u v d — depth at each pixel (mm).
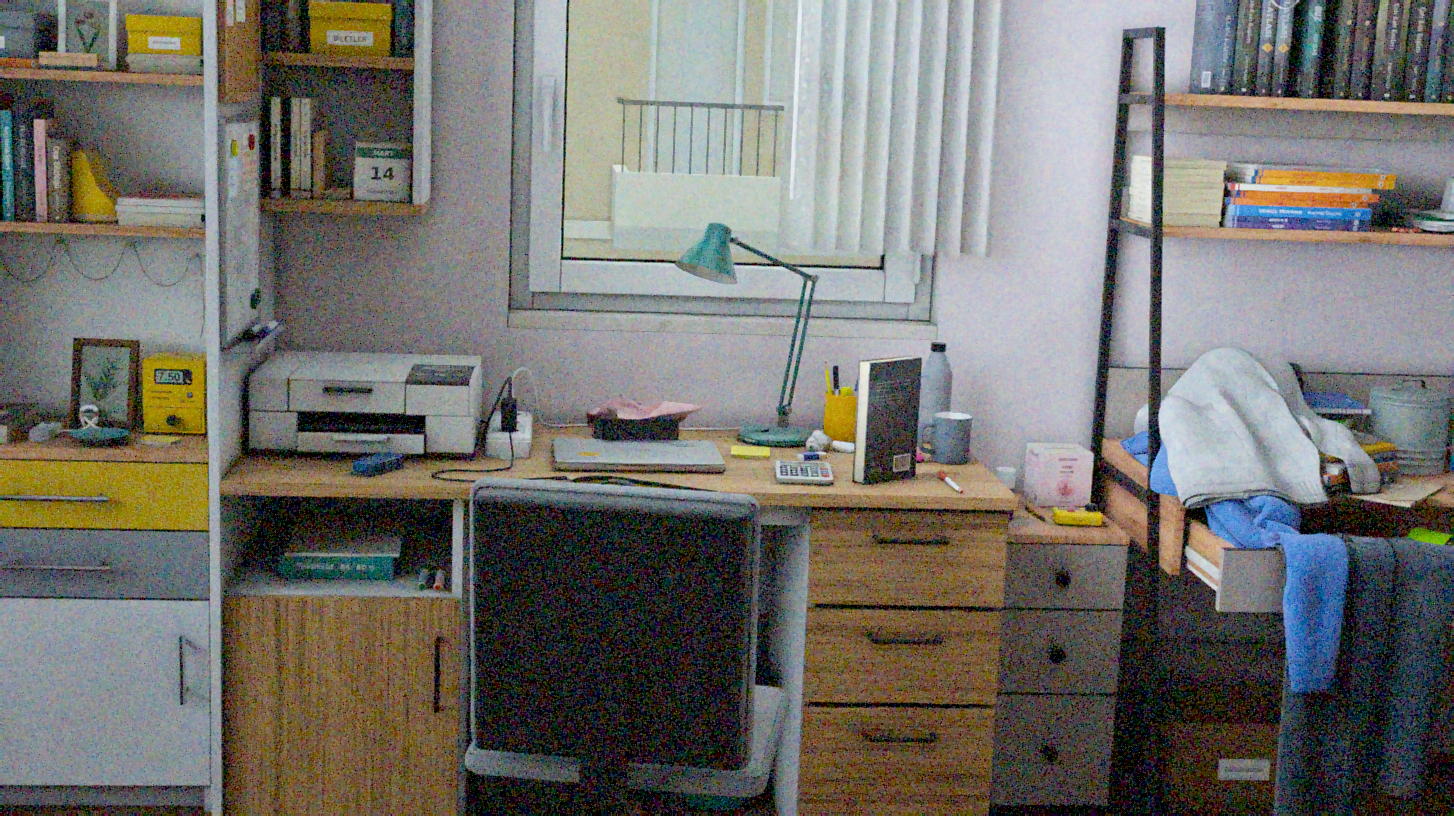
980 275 3954
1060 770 3754
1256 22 3715
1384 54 3740
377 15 3554
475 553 2692
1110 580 3690
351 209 3585
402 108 3771
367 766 3399
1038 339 3990
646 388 3938
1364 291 4030
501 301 3880
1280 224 3735
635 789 2824
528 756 2829
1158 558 3610
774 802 3841
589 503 2655
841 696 3450
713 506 2653
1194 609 4128
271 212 3763
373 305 3860
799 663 3502
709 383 3948
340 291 3849
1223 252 3989
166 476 3553
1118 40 3889
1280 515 3345
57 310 3789
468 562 3597
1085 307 3985
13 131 3532
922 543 3374
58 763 3636
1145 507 3703
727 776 2783
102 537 3564
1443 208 3914
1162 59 3648
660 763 2737
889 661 3446
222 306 3226
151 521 3566
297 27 3581
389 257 3845
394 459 3398
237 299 3345
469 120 3809
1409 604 3298
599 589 2678
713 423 3964
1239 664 4125
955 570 3425
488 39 3783
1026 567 3671
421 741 3399
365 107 3765
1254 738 3871
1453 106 3768
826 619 3421
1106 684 3729
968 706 3491
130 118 3733
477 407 3640
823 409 3978
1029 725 3731
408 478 3343
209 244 3187
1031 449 3950
